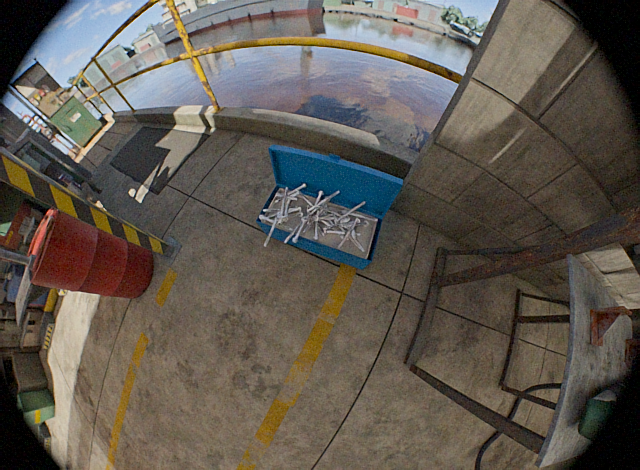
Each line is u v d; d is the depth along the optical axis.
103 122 1.869
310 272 0.786
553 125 0.179
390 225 0.867
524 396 0.343
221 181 0.989
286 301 0.740
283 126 0.975
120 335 0.627
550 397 0.383
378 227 0.723
